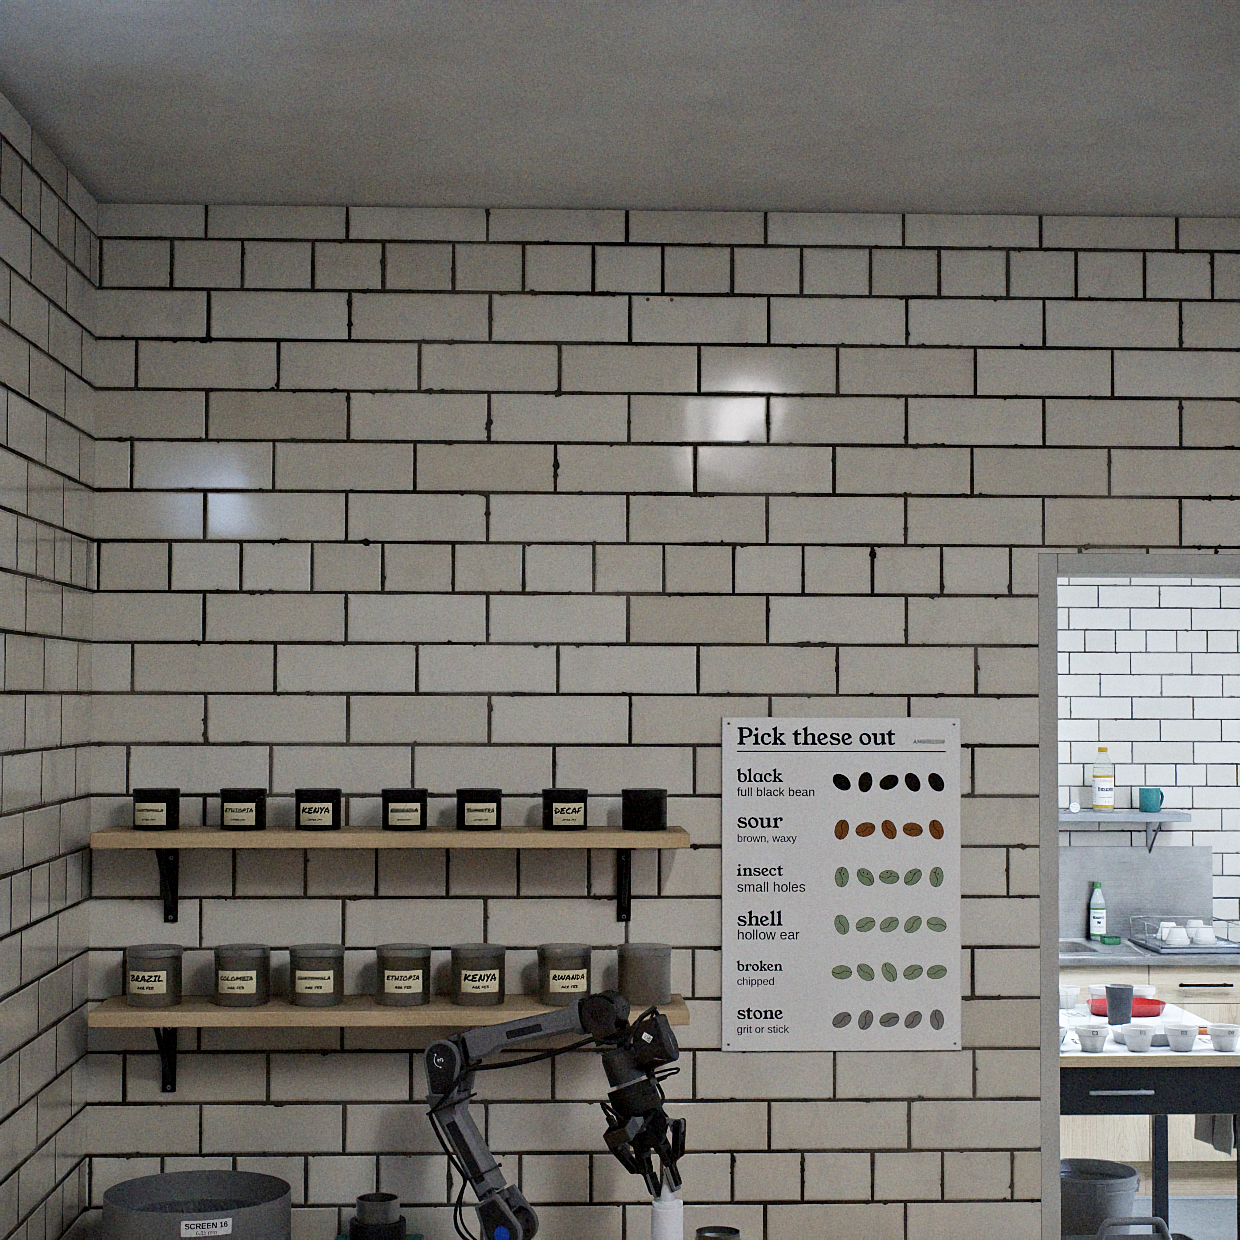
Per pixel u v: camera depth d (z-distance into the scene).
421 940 3.639
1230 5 2.597
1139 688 8.312
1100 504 3.720
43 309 3.255
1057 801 3.697
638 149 3.290
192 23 2.679
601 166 3.396
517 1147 3.633
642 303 3.698
